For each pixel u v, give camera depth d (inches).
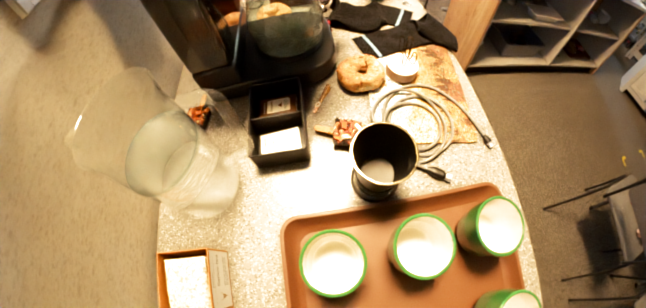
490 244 11.43
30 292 5.01
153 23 16.29
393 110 15.93
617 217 24.48
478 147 14.41
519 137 51.30
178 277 10.86
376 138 12.36
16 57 5.30
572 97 54.29
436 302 11.09
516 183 46.98
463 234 10.95
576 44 54.65
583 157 46.50
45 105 7.21
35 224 6.17
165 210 14.82
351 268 12.00
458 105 15.44
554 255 38.99
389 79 17.01
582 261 36.65
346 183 14.42
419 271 11.03
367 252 12.63
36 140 6.71
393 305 11.34
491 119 54.08
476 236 9.67
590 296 32.67
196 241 13.81
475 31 47.37
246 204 14.49
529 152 49.42
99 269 9.24
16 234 5.12
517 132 51.89
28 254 5.47
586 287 33.89
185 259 11.24
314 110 16.55
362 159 13.45
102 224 10.23
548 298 35.56
